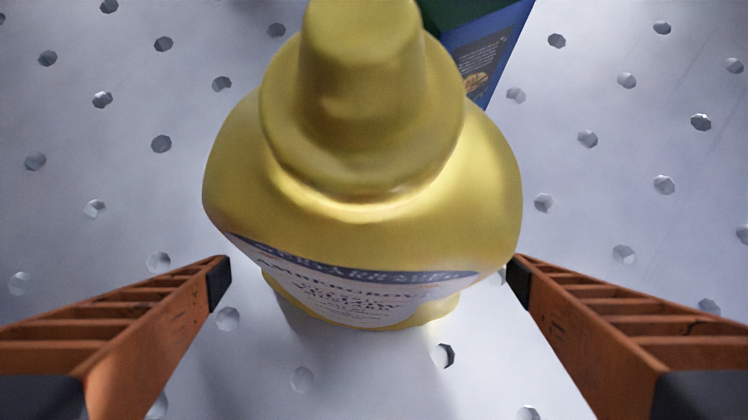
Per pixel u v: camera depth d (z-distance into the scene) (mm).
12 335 93
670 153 277
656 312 105
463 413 229
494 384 233
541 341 240
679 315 96
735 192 269
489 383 233
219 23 304
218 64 294
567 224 261
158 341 101
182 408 228
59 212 260
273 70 90
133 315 105
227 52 297
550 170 272
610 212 264
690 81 294
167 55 296
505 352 238
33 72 290
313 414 228
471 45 159
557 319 112
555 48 301
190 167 270
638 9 312
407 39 68
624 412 83
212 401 229
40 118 280
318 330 241
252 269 251
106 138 276
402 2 70
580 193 268
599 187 269
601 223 262
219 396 230
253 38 301
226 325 253
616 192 268
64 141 275
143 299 115
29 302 244
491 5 148
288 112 87
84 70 291
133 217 260
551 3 313
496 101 287
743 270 254
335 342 239
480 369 235
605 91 291
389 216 95
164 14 306
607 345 89
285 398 230
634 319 95
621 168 273
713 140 280
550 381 234
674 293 249
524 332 242
